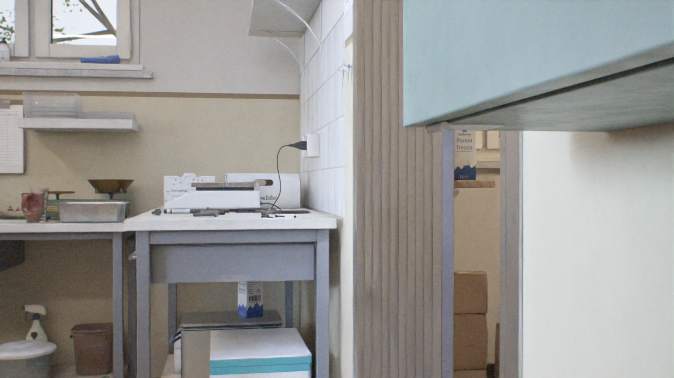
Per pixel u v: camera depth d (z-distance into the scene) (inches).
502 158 34.40
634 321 23.63
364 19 72.41
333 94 89.41
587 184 26.72
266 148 129.03
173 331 123.11
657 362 22.35
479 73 16.89
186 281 81.36
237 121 128.16
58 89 123.27
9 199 122.20
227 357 82.38
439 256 73.86
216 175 127.68
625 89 13.70
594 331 26.21
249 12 128.29
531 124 22.03
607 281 25.32
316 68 105.91
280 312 129.73
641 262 23.23
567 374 28.29
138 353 79.19
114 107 124.78
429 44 21.01
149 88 125.69
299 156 129.98
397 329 73.45
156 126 125.94
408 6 23.40
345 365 80.80
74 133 123.77
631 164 23.80
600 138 25.77
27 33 125.09
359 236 72.52
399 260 73.20
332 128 90.21
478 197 135.41
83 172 124.08
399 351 73.30
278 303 129.66
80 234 105.81
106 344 115.25
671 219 21.65
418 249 73.50
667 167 21.84
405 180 73.41
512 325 33.15
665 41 9.73
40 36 125.43
